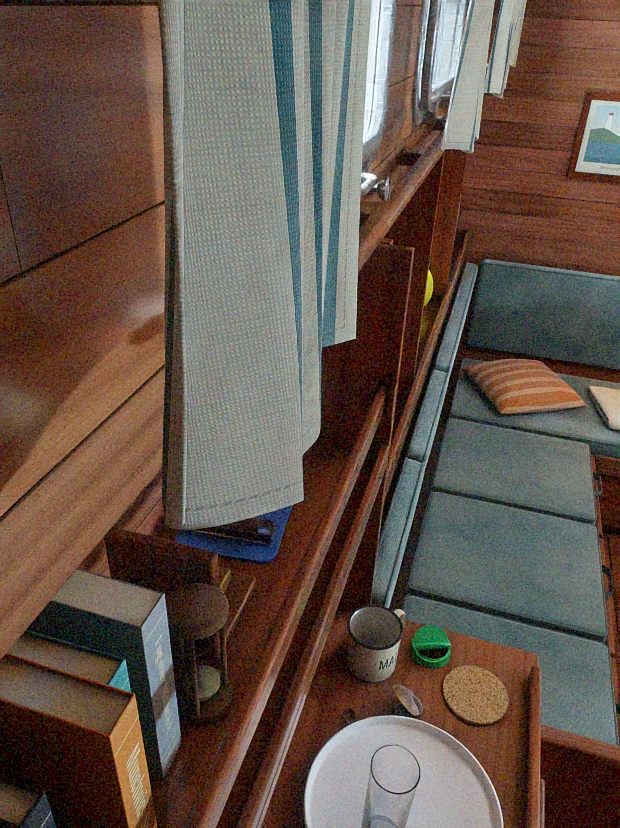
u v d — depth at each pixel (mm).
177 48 153
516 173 2674
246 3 181
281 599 748
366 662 1031
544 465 2339
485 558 1932
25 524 299
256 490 259
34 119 258
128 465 382
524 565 1918
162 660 518
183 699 626
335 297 364
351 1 295
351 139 329
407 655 1105
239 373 232
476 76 848
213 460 241
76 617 488
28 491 299
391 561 1291
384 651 1015
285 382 245
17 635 309
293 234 222
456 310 2349
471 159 2697
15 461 285
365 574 1124
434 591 1821
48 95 263
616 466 2483
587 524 2076
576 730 1484
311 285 263
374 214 738
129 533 624
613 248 2708
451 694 1039
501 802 907
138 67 319
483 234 2832
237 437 243
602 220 2668
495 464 2328
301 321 242
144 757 423
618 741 1470
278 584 767
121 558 630
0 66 236
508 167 2672
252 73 190
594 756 1205
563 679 1596
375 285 859
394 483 1885
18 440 284
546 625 1753
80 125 285
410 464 1559
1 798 351
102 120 299
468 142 910
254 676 523
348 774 911
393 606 1892
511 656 1111
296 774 929
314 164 243
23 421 285
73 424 321
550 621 1750
